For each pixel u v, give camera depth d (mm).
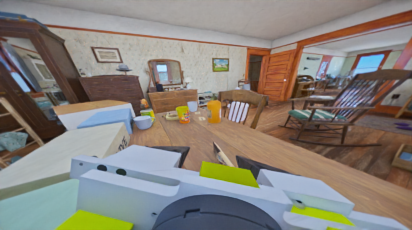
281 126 1828
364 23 2237
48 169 233
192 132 570
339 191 247
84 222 51
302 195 64
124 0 1648
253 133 526
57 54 1602
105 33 2016
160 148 104
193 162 358
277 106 3276
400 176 912
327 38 2710
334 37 2608
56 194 177
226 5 1879
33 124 1625
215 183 50
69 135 393
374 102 1056
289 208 55
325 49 5411
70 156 273
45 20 1694
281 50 3613
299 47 3198
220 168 63
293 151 386
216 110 632
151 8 1855
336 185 260
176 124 689
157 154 85
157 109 2400
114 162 67
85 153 282
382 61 5802
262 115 2563
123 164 66
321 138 1514
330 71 6488
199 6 1868
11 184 200
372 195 235
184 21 2308
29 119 1590
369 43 4863
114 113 670
